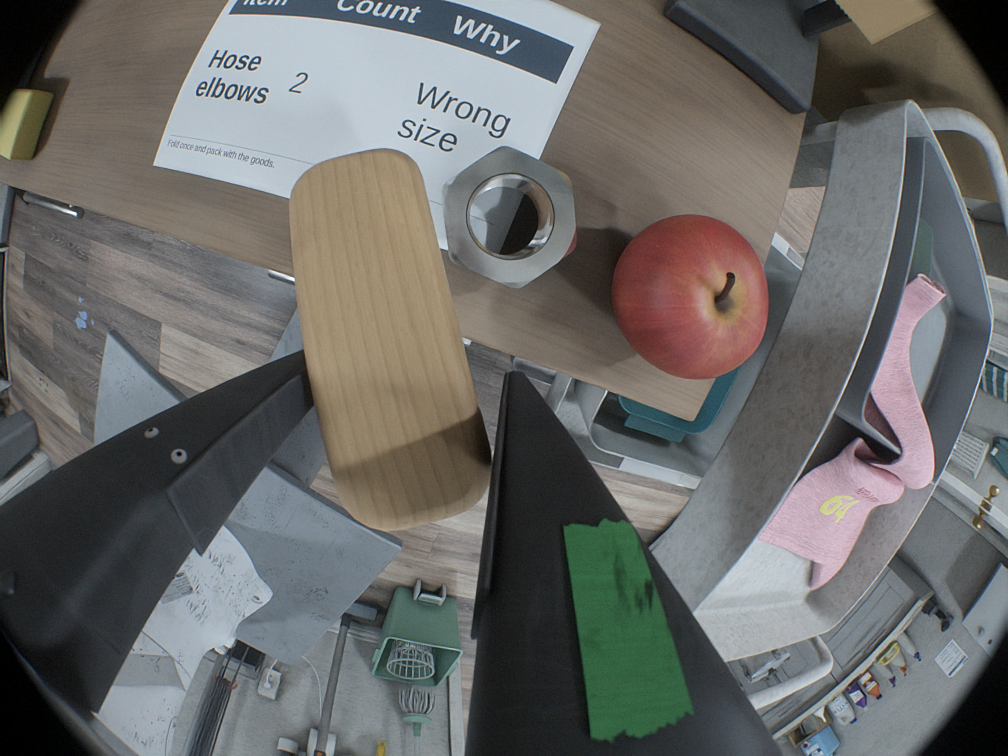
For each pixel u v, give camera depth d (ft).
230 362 3.186
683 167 0.506
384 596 4.371
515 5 0.395
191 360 3.113
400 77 0.422
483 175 0.410
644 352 0.441
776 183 0.524
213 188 0.432
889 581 3.057
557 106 0.461
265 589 0.966
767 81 0.422
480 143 0.471
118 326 2.832
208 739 1.445
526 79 0.443
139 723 0.261
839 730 2.677
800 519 0.891
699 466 1.852
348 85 0.416
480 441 0.258
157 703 0.352
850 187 0.510
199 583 0.711
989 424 4.894
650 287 0.387
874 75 0.413
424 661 4.140
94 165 0.350
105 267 2.585
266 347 3.194
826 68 0.530
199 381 3.195
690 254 0.367
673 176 0.510
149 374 0.726
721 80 0.456
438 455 0.250
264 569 0.961
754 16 0.354
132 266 2.672
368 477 0.239
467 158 0.476
